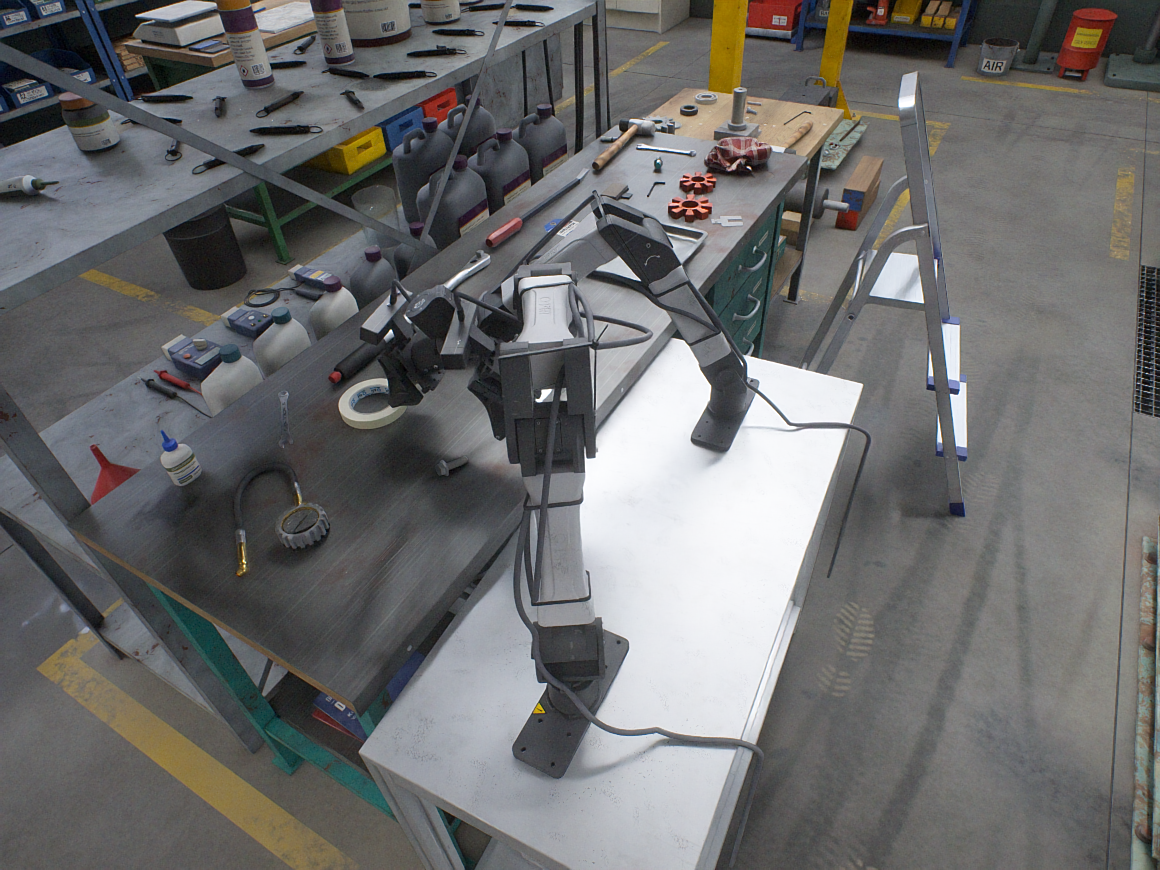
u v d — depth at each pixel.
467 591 1.614
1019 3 5.188
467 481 1.155
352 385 1.350
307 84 1.575
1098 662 1.796
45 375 2.884
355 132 1.418
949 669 1.801
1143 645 1.811
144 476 1.196
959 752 1.652
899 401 2.541
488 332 1.099
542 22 1.864
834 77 4.243
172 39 2.901
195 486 1.174
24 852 1.582
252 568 1.047
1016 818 1.545
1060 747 1.649
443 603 1.009
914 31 5.088
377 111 1.449
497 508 1.110
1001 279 3.082
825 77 4.268
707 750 0.876
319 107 1.462
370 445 1.227
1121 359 2.656
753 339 2.304
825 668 1.819
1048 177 3.772
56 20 3.881
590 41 5.964
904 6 5.357
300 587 1.019
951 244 3.314
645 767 0.864
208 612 0.994
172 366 1.758
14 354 3.003
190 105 1.509
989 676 1.783
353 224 3.728
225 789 1.665
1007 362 2.673
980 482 2.248
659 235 1.049
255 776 1.684
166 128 1.099
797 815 1.570
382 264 1.684
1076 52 4.715
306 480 1.173
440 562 1.040
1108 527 2.099
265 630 0.969
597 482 1.208
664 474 1.215
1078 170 3.818
